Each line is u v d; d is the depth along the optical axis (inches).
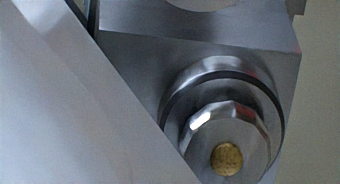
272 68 5.49
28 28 2.14
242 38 5.51
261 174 5.33
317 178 12.43
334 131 12.18
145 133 4.32
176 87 5.36
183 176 4.47
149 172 4.00
